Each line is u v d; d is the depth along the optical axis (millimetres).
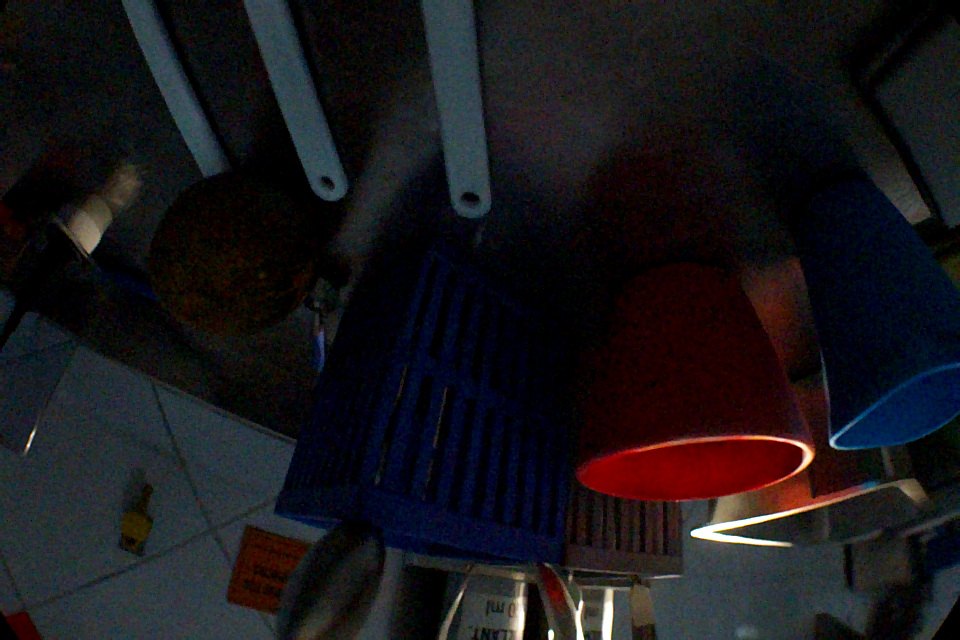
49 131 166
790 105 121
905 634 1001
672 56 120
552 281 222
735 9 101
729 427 127
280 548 318
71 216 191
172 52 129
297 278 167
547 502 186
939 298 86
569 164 163
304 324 298
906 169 121
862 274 110
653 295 185
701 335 157
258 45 126
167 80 138
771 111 125
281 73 136
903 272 97
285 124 163
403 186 185
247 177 154
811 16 93
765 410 130
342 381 206
